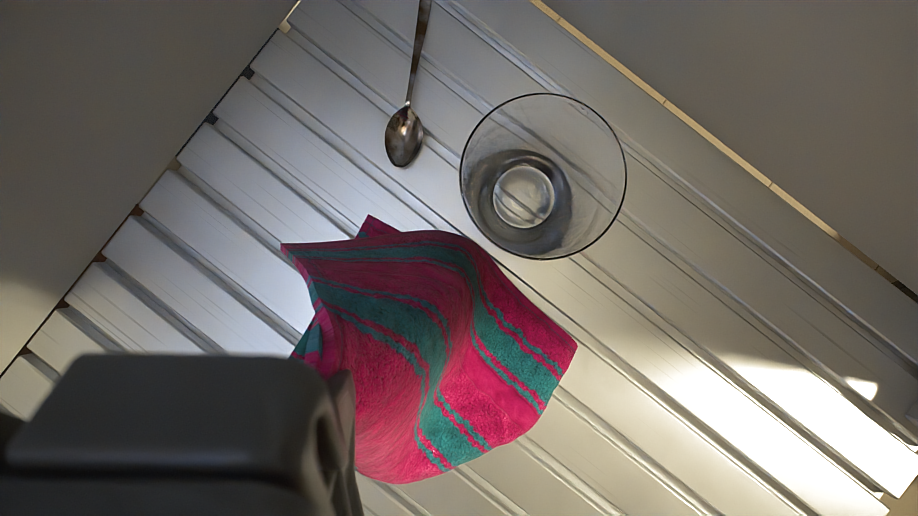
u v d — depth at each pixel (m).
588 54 0.375
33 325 0.365
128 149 0.327
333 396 0.112
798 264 0.373
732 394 0.372
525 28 0.375
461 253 0.308
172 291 0.372
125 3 0.256
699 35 0.290
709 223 0.374
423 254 0.279
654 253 0.373
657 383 0.372
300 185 0.385
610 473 0.371
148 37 0.282
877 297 0.373
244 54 0.363
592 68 0.375
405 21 0.375
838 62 0.241
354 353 0.161
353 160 0.386
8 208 0.279
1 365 0.364
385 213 0.373
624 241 0.373
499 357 0.360
